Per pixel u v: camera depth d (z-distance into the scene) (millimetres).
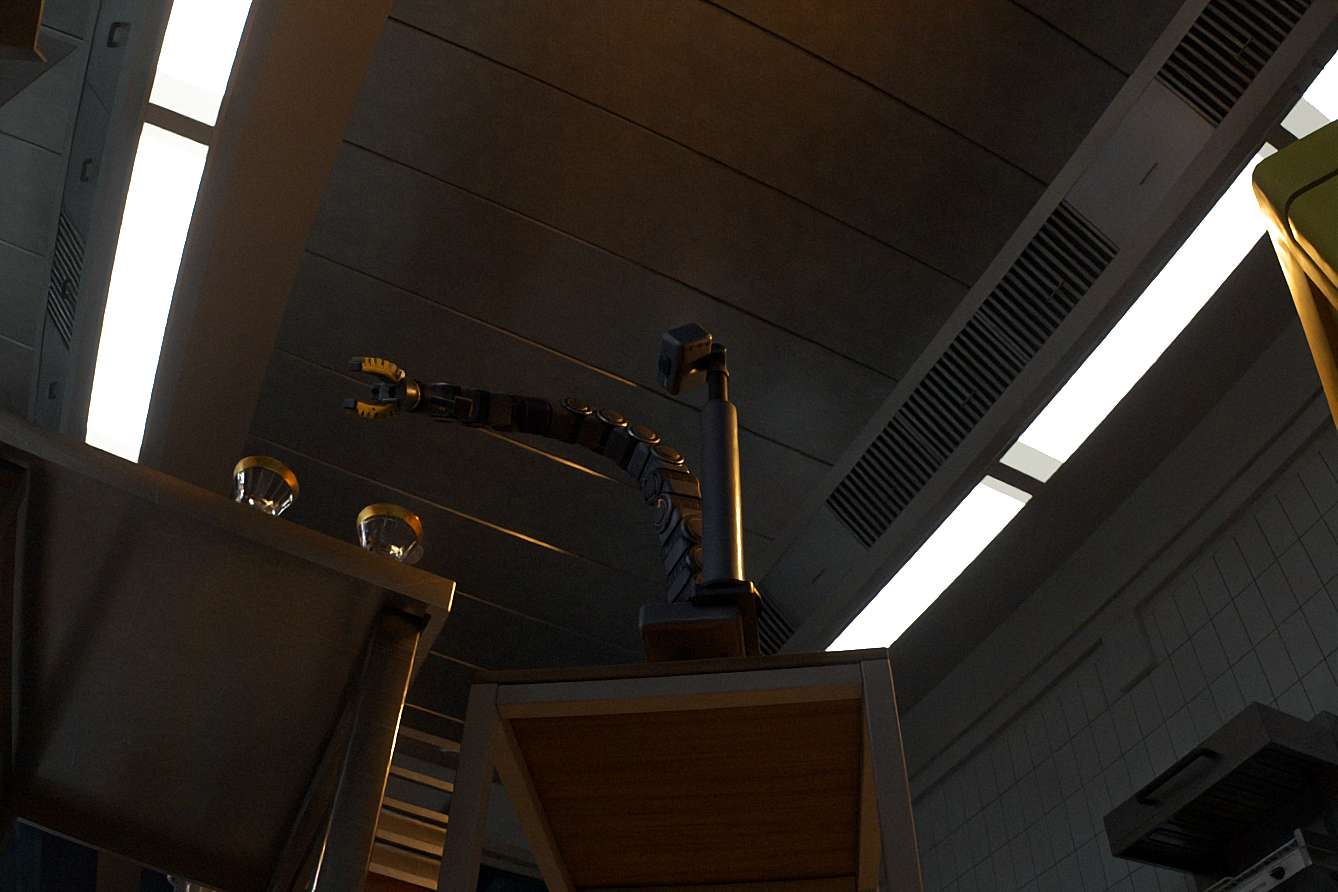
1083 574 3917
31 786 1344
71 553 1026
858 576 4156
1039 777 3798
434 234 3515
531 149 3312
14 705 1214
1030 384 3530
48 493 972
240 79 2878
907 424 3878
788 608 4419
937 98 3156
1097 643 3755
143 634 1105
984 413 3670
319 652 1109
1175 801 2596
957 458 3772
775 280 3601
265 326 3707
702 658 1280
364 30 3009
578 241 3525
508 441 4084
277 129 3072
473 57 3114
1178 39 2934
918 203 3395
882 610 4238
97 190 3147
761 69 3123
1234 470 3349
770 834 1244
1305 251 1080
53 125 3231
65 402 3702
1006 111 3170
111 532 1003
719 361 1646
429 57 3114
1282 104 2807
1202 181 2999
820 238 3493
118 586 1055
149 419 3687
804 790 1180
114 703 1194
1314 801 2537
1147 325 3335
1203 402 3532
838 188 3372
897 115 3201
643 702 1036
